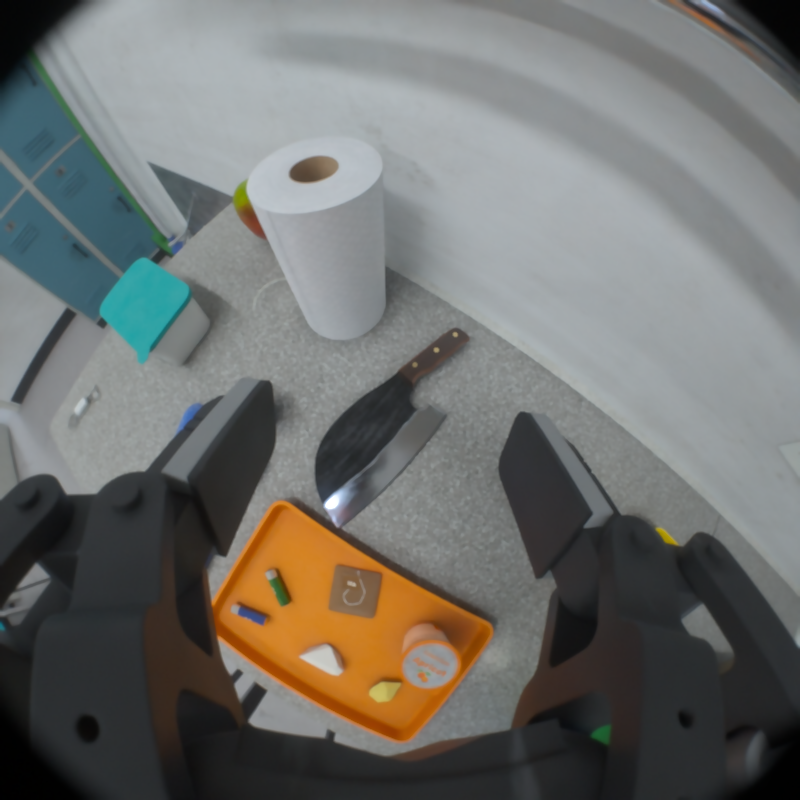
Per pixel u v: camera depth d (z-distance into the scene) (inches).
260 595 13.00
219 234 18.84
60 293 38.74
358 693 11.82
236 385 2.54
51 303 46.51
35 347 46.73
